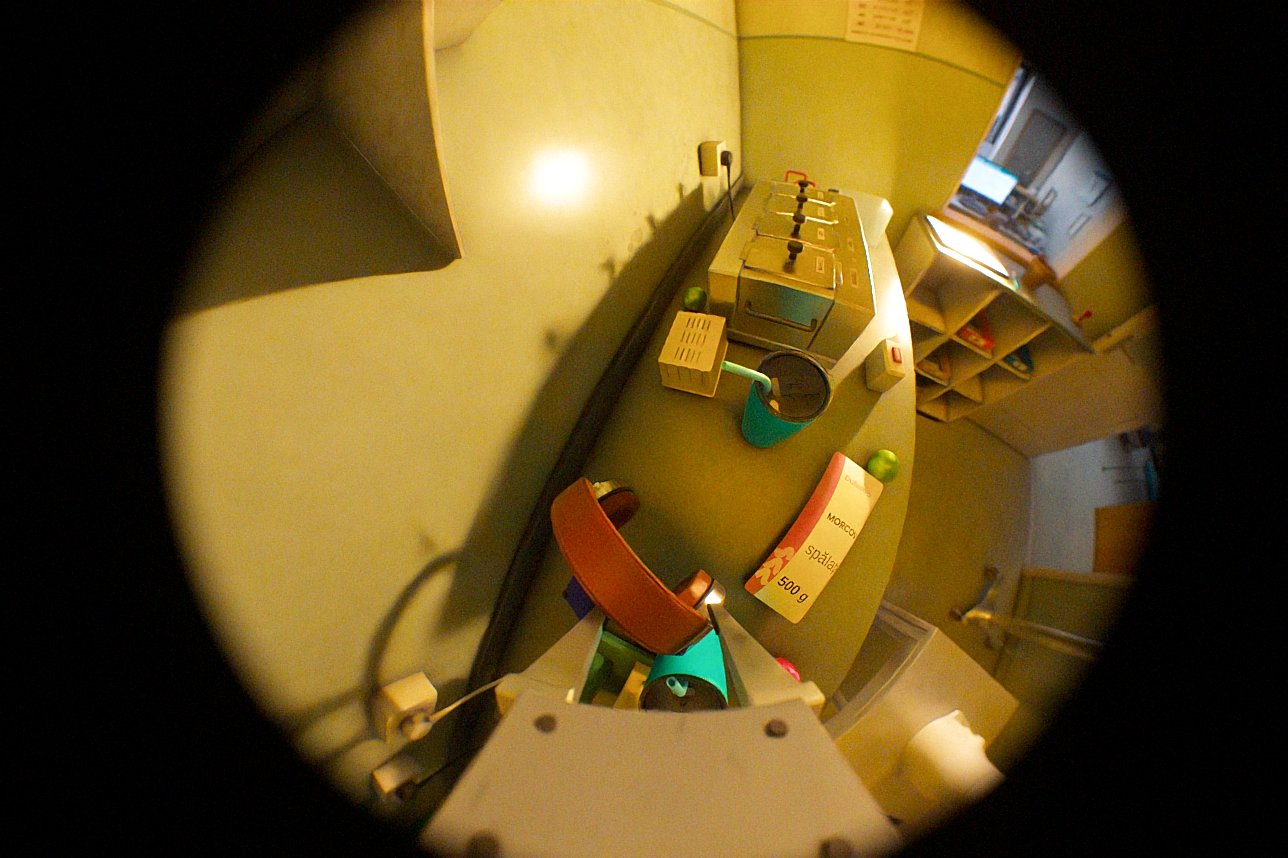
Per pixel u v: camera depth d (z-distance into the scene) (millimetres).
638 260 380
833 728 162
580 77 119
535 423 299
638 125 222
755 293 318
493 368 215
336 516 86
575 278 273
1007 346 400
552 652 73
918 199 426
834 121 374
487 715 221
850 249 288
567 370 326
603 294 336
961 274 468
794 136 485
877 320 409
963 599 551
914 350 780
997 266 292
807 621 248
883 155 382
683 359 358
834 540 248
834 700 386
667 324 508
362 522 107
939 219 426
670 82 209
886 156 379
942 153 250
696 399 427
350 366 91
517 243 183
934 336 642
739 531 329
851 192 563
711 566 316
